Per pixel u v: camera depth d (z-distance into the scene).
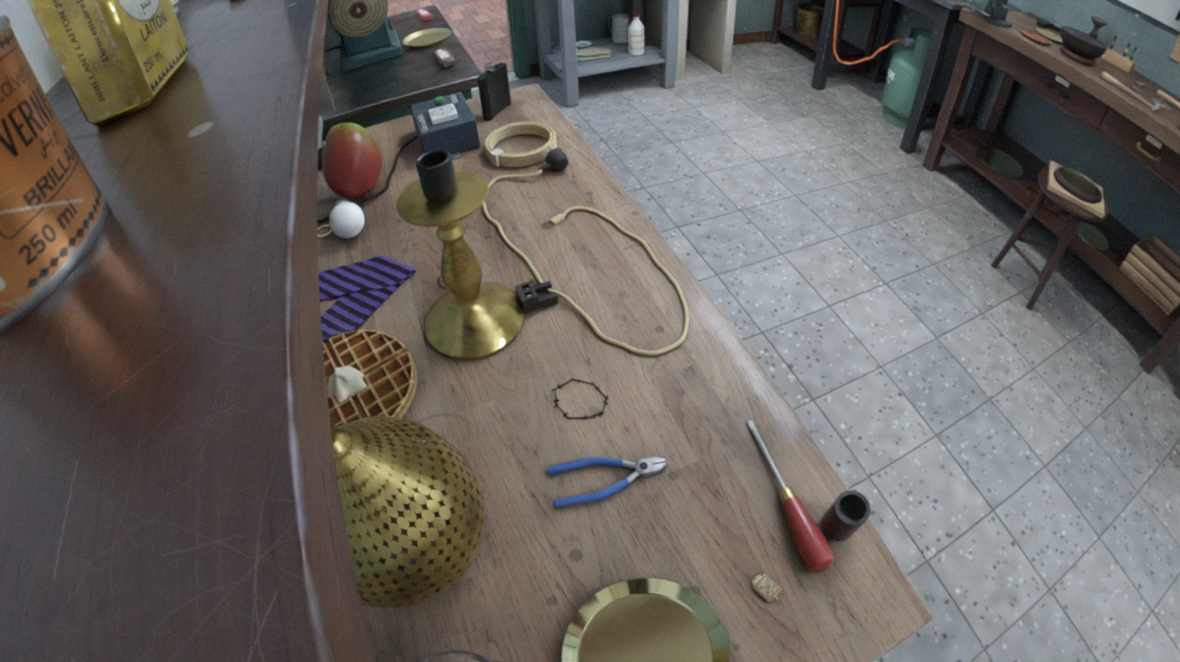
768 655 0.442
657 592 0.488
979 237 2.160
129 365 0.098
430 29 1.531
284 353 0.100
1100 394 1.566
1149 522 1.218
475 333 0.683
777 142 2.654
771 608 0.473
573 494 0.563
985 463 1.442
